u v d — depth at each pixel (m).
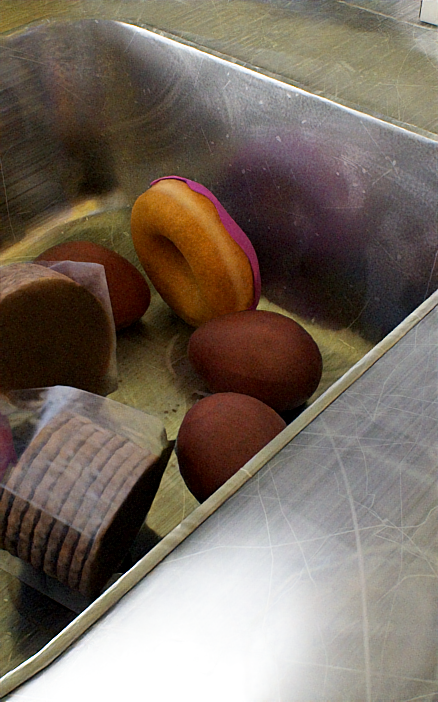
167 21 0.541
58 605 0.415
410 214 0.464
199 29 0.531
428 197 0.450
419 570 0.251
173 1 0.564
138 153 0.601
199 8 0.555
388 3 0.555
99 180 0.627
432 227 0.458
